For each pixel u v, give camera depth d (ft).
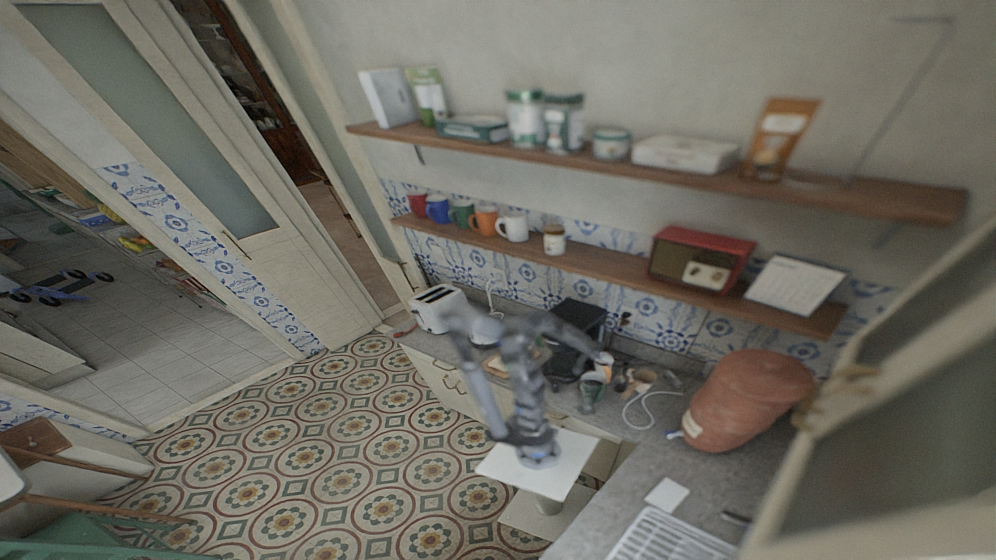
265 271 7.233
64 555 4.605
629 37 2.384
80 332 10.188
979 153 2.041
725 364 2.972
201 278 6.781
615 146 2.574
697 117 2.551
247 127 6.054
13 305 11.170
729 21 2.106
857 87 2.067
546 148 2.800
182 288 11.038
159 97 5.221
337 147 4.366
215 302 10.237
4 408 5.873
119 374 8.981
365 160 4.170
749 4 2.017
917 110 2.026
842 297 3.061
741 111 2.406
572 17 2.447
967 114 1.951
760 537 1.458
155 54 4.807
